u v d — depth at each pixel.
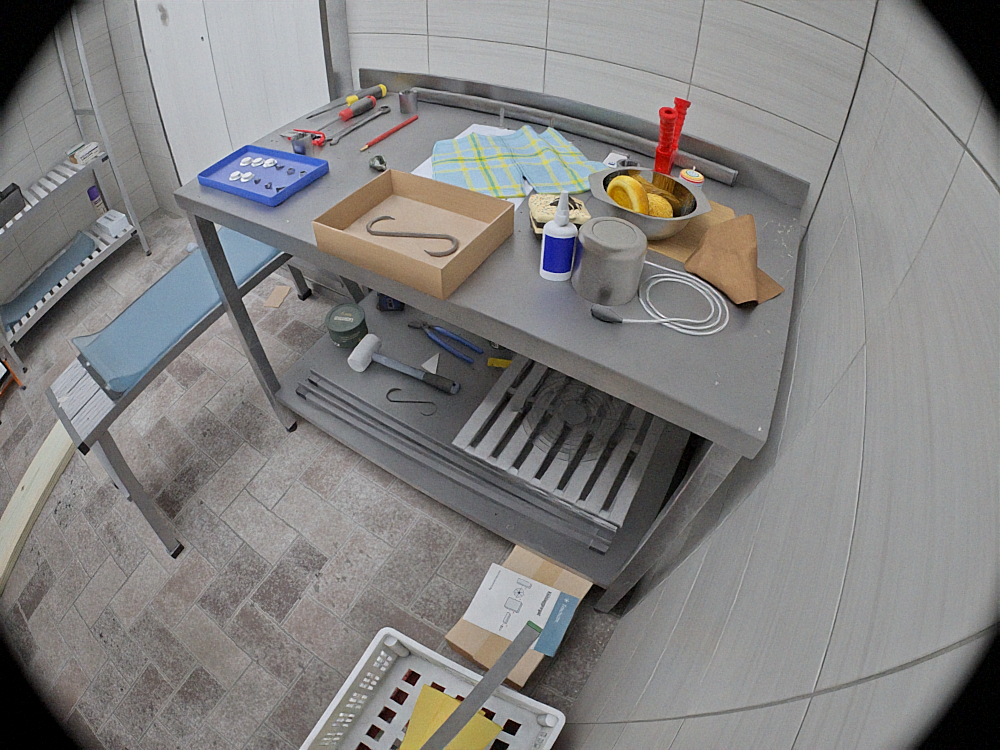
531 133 0.875
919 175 0.289
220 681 0.960
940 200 0.241
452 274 0.589
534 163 0.827
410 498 1.347
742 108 0.758
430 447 1.209
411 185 0.726
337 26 1.011
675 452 1.231
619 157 0.836
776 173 0.789
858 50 0.542
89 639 0.942
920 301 0.255
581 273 0.589
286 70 1.159
